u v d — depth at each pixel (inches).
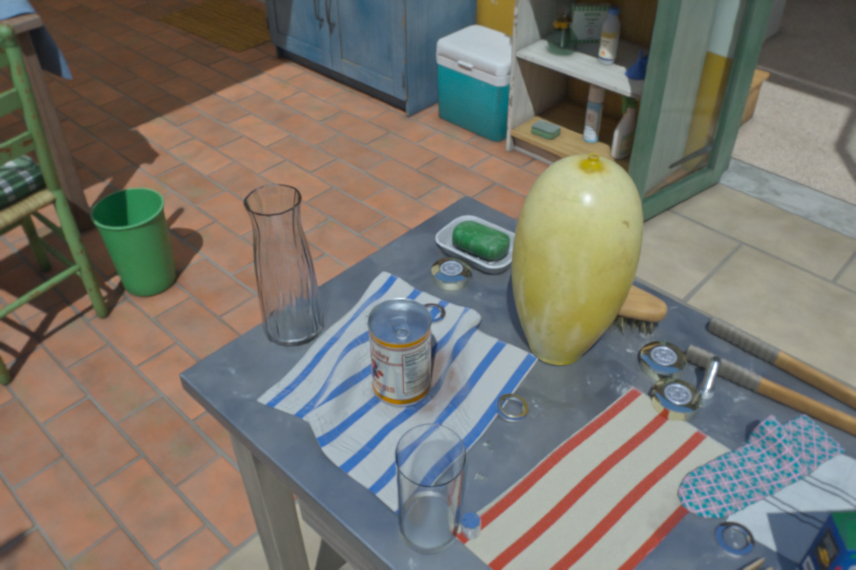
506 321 39.94
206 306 89.72
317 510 32.16
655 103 88.08
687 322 39.73
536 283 33.10
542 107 117.12
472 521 29.86
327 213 103.91
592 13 104.64
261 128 122.39
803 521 30.53
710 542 29.96
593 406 35.44
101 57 145.47
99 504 68.84
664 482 32.08
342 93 131.61
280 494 43.14
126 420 76.40
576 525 30.58
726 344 38.45
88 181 110.95
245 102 129.57
